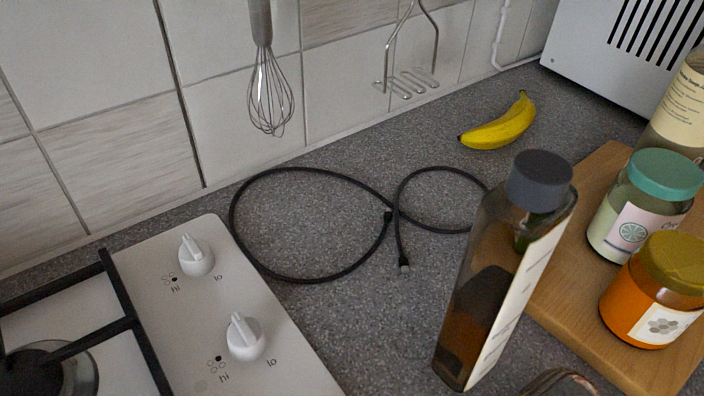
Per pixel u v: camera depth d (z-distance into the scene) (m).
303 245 0.557
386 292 0.514
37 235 0.514
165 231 0.560
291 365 0.446
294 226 0.578
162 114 0.518
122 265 0.523
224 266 0.526
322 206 0.604
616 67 0.742
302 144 0.673
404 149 0.690
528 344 0.474
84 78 0.448
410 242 0.565
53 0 0.397
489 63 0.830
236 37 0.516
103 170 0.515
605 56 0.749
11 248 0.506
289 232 0.571
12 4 0.383
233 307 0.489
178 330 0.469
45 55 0.418
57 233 0.527
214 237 0.555
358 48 0.629
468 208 0.608
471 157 0.681
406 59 0.698
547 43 0.822
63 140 0.471
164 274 0.516
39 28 0.403
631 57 0.717
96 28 0.429
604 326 0.466
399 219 0.591
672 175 0.453
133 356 0.448
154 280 0.510
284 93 0.600
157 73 0.487
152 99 0.501
